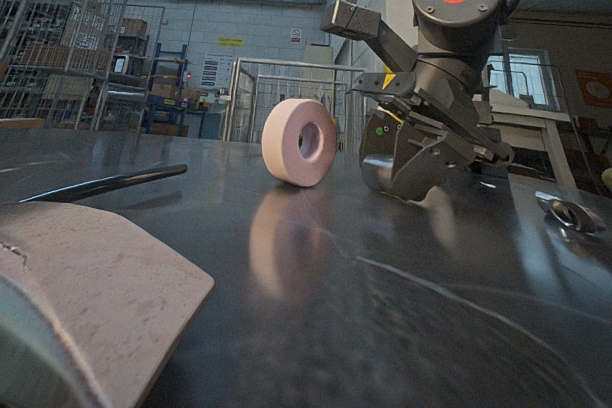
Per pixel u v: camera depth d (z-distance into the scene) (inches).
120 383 2.91
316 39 273.21
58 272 3.87
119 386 2.89
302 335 4.05
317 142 12.20
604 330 6.33
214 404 3.39
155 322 3.33
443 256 6.75
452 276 6.04
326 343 4.01
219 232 6.54
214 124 242.00
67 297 3.56
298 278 5.09
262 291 4.69
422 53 11.78
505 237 8.86
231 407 3.37
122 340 3.17
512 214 11.51
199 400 3.42
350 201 9.93
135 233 4.68
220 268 5.18
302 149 12.48
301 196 9.95
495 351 4.72
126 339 3.18
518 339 5.11
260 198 9.30
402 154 10.60
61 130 25.23
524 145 64.16
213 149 19.61
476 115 10.20
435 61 11.71
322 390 3.57
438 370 4.13
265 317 4.23
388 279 5.46
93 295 3.57
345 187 11.92
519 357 4.81
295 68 266.55
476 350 4.59
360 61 78.44
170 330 3.27
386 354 4.07
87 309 3.43
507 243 8.46
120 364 3.01
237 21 281.08
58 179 10.28
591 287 7.71
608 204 20.68
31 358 3.26
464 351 4.50
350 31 11.77
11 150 16.01
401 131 10.75
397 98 10.79
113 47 101.88
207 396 3.44
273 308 4.39
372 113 13.05
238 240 6.23
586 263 9.00
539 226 10.90
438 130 9.83
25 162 13.03
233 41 275.67
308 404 3.46
